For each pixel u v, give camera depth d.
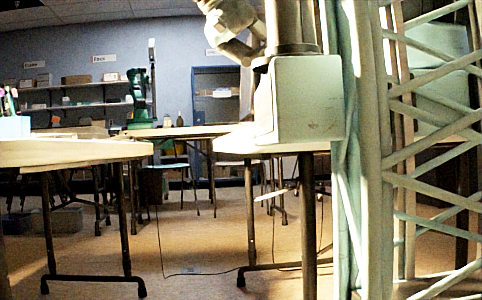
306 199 0.882
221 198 5.333
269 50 0.466
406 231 0.491
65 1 5.998
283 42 0.457
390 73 0.499
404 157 0.379
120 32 7.226
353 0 0.377
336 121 0.414
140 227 3.503
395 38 0.491
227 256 2.442
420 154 3.670
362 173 0.381
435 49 0.491
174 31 7.325
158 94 7.289
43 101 7.073
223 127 3.215
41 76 6.838
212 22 0.850
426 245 2.285
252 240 1.873
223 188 6.631
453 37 0.524
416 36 0.528
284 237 2.868
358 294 0.466
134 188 3.361
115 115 7.209
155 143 4.407
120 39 7.226
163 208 4.639
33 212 3.220
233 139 0.948
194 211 4.320
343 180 0.478
